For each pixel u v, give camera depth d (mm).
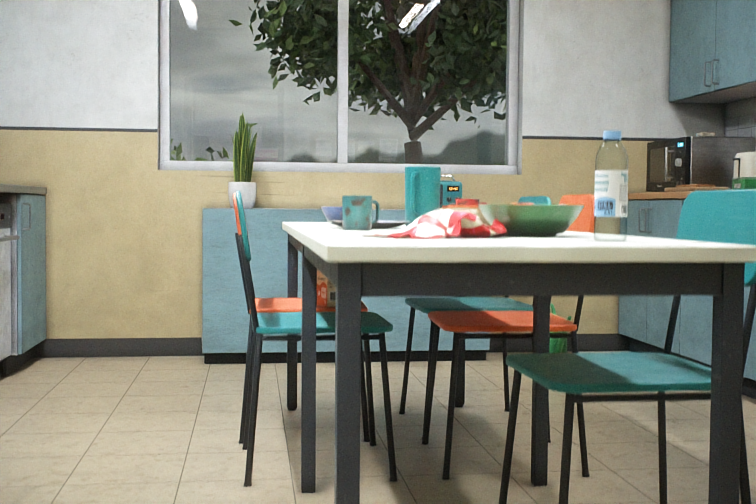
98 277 5140
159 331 5193
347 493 1625
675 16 5411
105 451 3183
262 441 3336
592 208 2932
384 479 2883
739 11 4701
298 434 3442
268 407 3899
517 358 2268
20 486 2781
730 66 4787
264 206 5238
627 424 3645
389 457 2865
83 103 5094
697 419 3742
